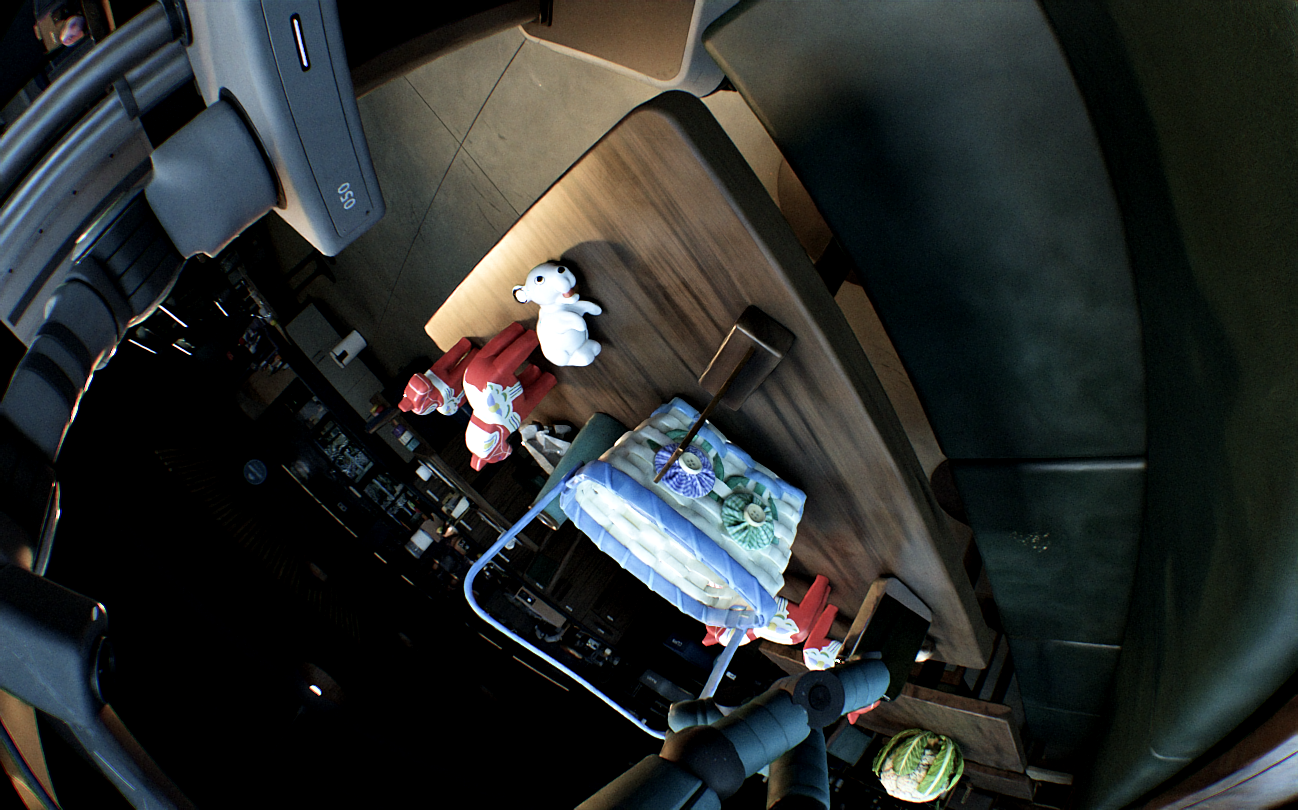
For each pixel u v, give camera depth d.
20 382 0.103
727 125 0.985
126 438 2.723
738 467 0.385
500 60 1.140
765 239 0.250
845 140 0.444
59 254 0.213
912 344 0.587
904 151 0.415
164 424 4.673
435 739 4.324
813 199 0.525
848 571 0.482
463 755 4.434
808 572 0.544
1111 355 0.407
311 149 0.288
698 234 0.269
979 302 0.484
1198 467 0.191
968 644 0.455
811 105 0.434
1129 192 0.228
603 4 0.644
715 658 3.155
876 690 0.099
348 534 7.284
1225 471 0.140
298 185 0.301
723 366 0.312
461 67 1.227
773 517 0.368
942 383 0.600
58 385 0.136
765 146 0.976
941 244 0.465
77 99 0.130
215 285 5.188
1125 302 0.359
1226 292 0.112
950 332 0.538
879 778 4.285
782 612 0.513
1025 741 3.038
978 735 0.747
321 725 2.766
